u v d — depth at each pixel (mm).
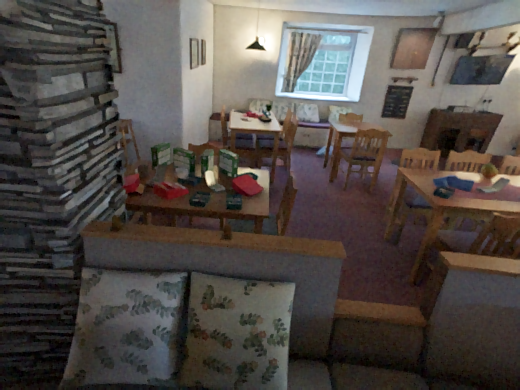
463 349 1406
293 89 6029
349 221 3502
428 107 5965
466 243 2375
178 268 1351
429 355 1425
